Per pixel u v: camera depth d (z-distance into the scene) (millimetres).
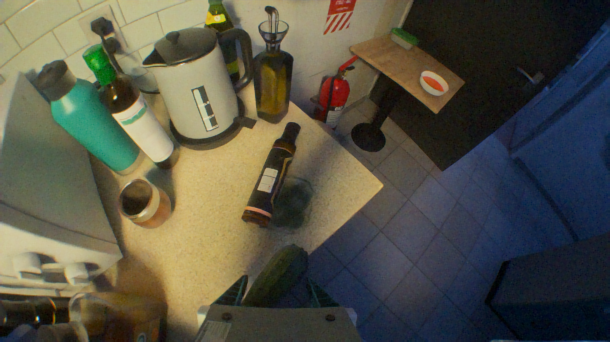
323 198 433
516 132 2006
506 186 1651
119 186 382
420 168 1606
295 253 204
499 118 1022
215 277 334
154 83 505
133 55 401
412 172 1578
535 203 1606
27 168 161
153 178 404
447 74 1052
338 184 452
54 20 202
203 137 427
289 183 440
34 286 151
